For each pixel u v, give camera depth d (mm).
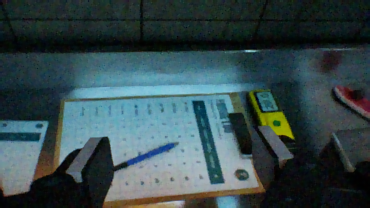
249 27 628
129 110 626
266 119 619
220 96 671
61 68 610
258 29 634
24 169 532
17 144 561
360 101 691
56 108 619
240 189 541
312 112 673
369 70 728
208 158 573
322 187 84
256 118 638
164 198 519
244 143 588
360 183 100
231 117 625
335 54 672
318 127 649
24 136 572
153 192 522
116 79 652
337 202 102
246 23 619
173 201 521
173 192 525
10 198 107
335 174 109
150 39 621
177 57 624
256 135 141
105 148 142
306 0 593
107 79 649
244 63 660
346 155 506
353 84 740
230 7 585
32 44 597
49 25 569
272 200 80
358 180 101
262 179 137
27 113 605
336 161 532
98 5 549
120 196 513
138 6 560
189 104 650
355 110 681
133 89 668
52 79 630
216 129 616
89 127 592
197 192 529
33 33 578
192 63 642
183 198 522
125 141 580
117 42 617
